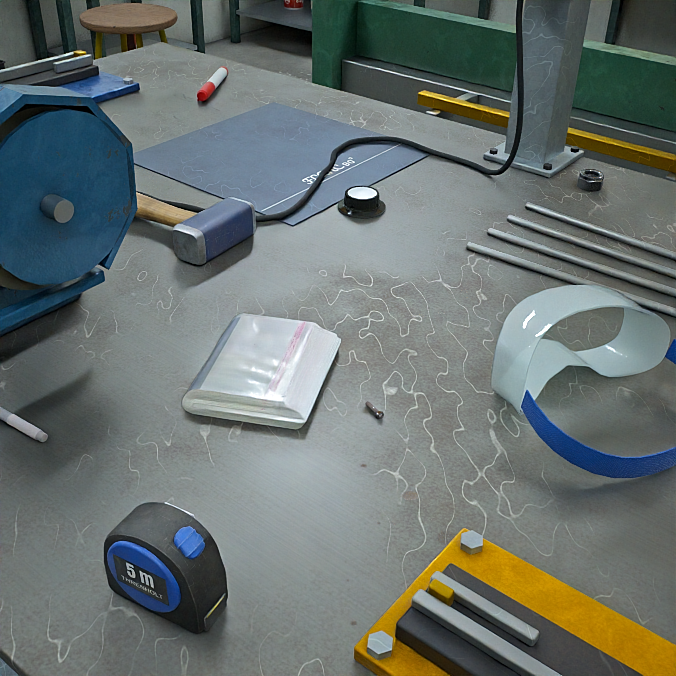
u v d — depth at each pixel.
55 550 0.562
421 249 0.924
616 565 0.561
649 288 0.861
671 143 1.294
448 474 0.630
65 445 0.648
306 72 4.371
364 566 0.556
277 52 4.664
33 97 0.608
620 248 0.935
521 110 1.014
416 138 1.200
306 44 4.809
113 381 0.716
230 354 0.722
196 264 0.886
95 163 0.672
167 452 0.644
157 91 1.348
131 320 0.795
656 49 4.027
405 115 1.278
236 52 4.648
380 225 0.970
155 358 0.745
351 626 0.517
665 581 0.551
